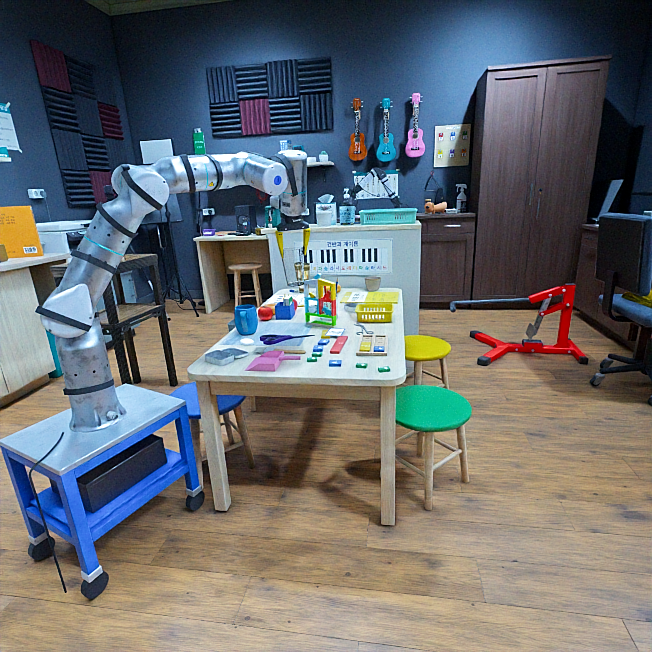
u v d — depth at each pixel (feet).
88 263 3.539
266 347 4.770
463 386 7.710
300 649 3.385
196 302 14.920
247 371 4.238
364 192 13.334
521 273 11.848
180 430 4.602
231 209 14.202
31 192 10.090
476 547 4.262
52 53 10.656
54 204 10.880
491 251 11.817
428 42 11.811
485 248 11.817
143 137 13.922
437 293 12.479
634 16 10.919
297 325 5.650
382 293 7.098
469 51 11.723
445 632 3.464
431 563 4.103
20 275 7.862
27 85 10.078
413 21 11.714
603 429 6.184
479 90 11.490
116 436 3.926
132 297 11.184
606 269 7.107
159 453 4.556
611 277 6.849
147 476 4.458
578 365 8.373
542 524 4.513
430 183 12.946
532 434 6.138
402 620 3.575
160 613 3.734
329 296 5.367
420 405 4.932
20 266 7.718
